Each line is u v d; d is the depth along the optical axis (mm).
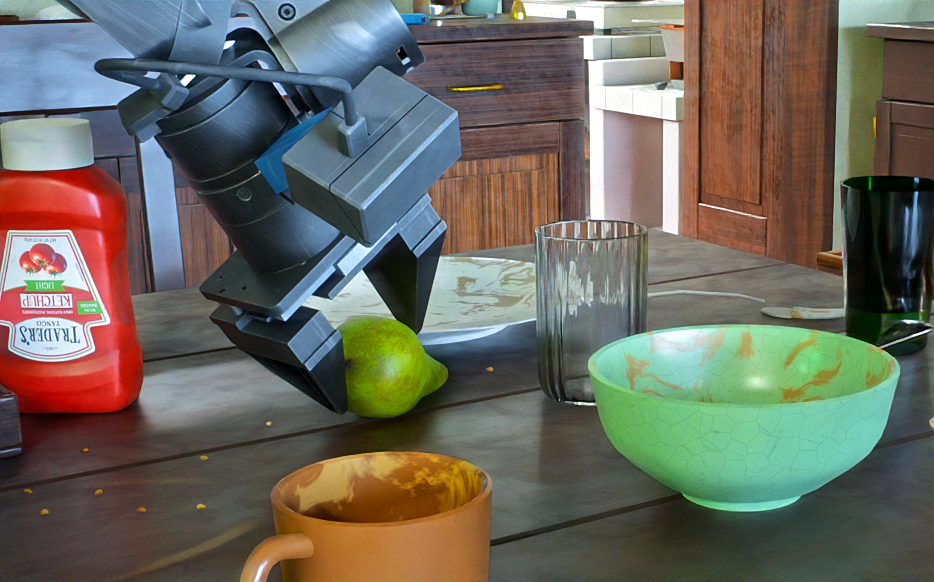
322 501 609
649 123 5019
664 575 666
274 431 860
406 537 548
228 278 798
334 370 808
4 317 876
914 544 700
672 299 1174
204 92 730
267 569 535
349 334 863
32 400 885
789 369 817
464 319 1067
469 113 2908
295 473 597
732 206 4405
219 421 878
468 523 564
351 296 1134
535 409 901
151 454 822
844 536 709
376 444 838
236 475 790
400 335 867
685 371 818
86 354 880
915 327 978
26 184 854
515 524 724
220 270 808
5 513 736
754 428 686
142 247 2610
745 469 696
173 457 820
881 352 771
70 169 862
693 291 1140
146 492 765
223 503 750
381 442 842
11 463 807
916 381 957
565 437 850
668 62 4885
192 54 720
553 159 3044
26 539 704
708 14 4360
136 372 900
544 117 3004
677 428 695
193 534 711
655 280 1239
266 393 932
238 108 731
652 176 5068
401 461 620
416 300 856
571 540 705
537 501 754
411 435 854
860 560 682
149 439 846
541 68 2978
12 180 854
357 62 740
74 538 706
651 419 701
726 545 699
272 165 731
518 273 1167
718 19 4327
